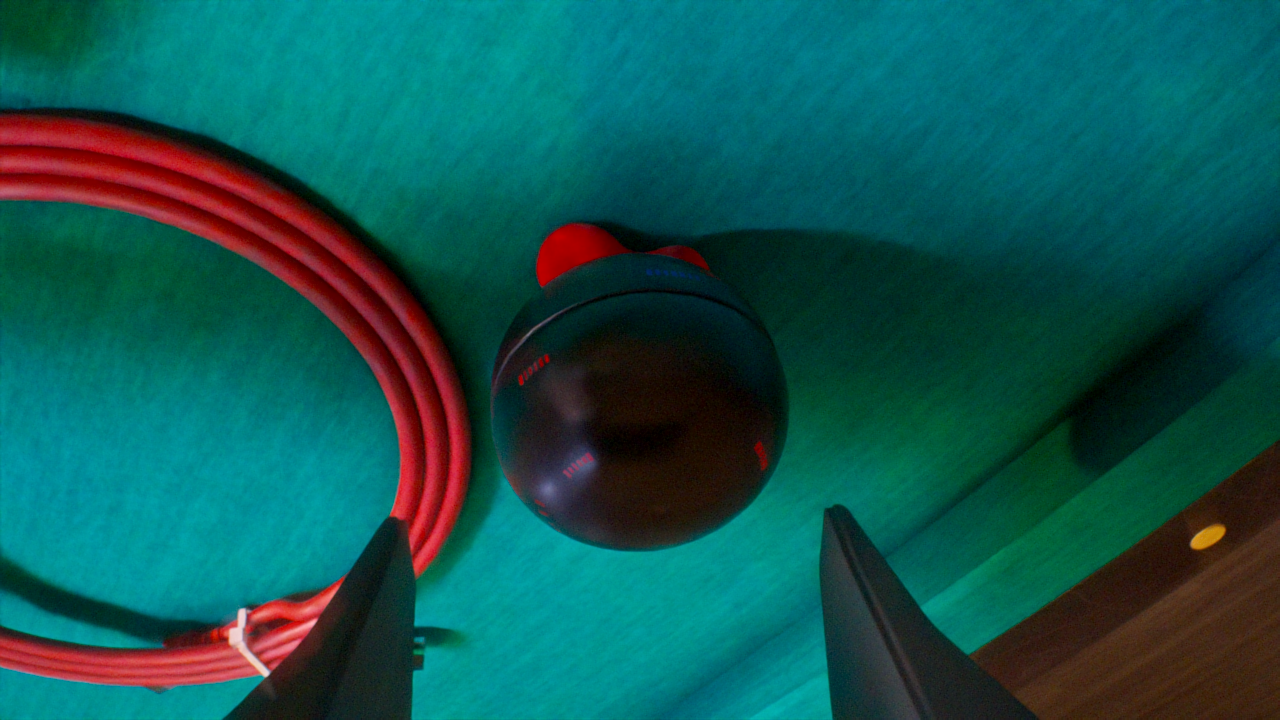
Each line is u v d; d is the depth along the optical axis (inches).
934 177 8.21
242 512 10.15
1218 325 9.48
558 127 7.32
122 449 9.15
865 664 4.35
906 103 7.60
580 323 6.51
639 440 6.29
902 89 7.49
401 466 9.61
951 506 12.19
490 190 7.66
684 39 6.92
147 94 6.49
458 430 9.29
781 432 6.93
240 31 6.29
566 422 6.36
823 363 9.77
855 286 9.04
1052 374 10.51
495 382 7.09
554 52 6.85
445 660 13.17
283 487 9.94
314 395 9.02
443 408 9.42
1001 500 11.19
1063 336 10.05
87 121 6.34
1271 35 7.46
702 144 7.64
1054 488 10.32
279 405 9.05
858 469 11.24
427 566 10.71
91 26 6.01
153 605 11.26
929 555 11.80
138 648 10.93
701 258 8.24
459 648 12.96
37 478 9.26
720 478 6.61
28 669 10.44
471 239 7.98
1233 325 9.23
